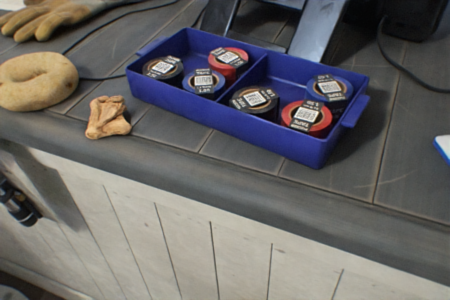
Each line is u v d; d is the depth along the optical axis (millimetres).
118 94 536
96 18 711
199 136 465
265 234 469
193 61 584
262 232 469
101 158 458
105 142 463
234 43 543
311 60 539
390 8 569
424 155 427
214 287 695
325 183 403
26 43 649
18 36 637
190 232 584
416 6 545
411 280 411
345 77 480
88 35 662
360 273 442
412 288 420
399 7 560
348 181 404
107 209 653
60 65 527
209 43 570
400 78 535
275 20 680
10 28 654
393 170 413
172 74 497
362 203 387
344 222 367
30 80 500
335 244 381
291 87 525
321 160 405
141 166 438
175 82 501
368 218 369
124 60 601
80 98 531
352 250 376
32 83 493
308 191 398
